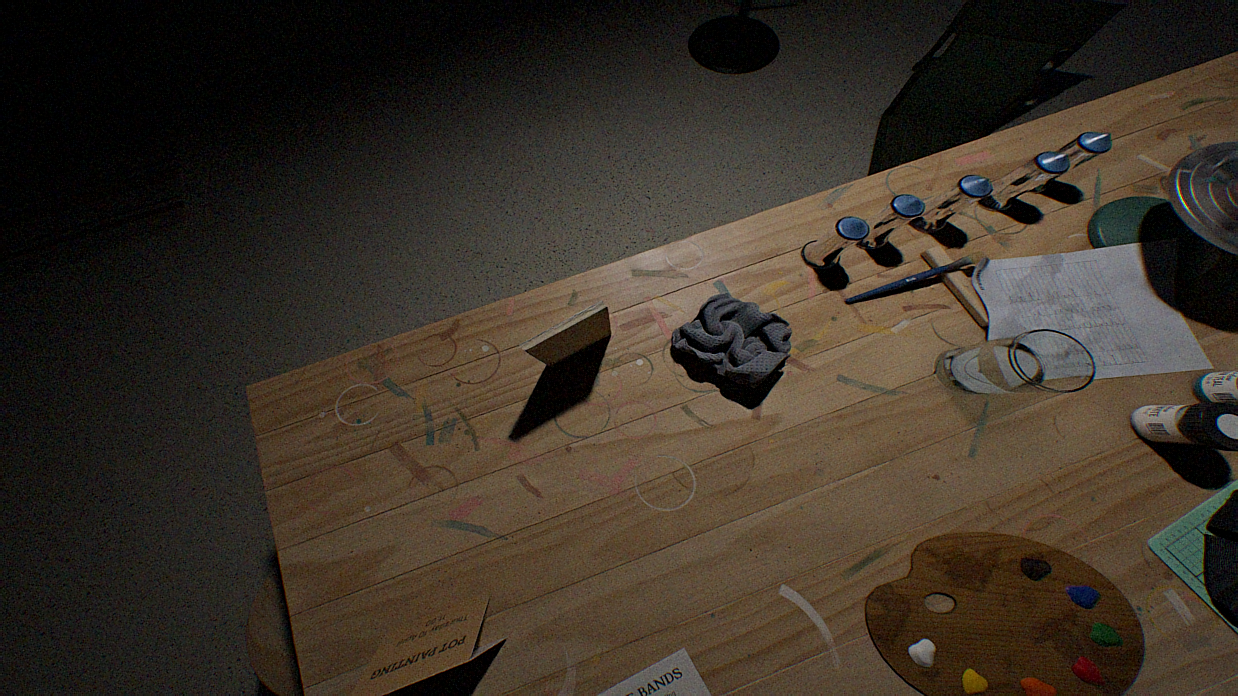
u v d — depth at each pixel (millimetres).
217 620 1122
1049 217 573
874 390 509
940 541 451
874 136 1529
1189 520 448
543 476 494
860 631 432
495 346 549
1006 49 1273
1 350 1409
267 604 727
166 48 1850
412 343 556
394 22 1837
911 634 426
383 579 467
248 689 1068
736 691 420
